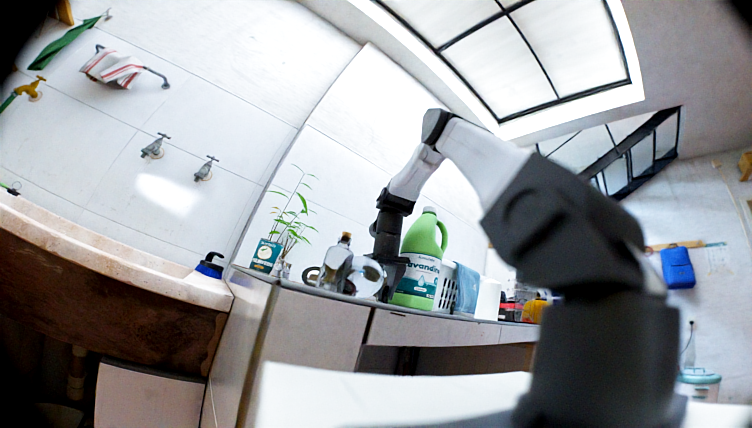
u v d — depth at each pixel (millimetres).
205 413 274
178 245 635
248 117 844
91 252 215
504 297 1375
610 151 1419
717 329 807
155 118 593
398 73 1465
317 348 227
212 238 717
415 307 501
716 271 962
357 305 270
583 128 1598
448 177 1623
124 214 520
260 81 889
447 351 995
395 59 1455
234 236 771
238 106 816
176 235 634
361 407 87
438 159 410
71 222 375
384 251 490
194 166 695
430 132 301
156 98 589
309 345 222
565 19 1016
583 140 2333
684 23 509
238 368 203
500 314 1335
